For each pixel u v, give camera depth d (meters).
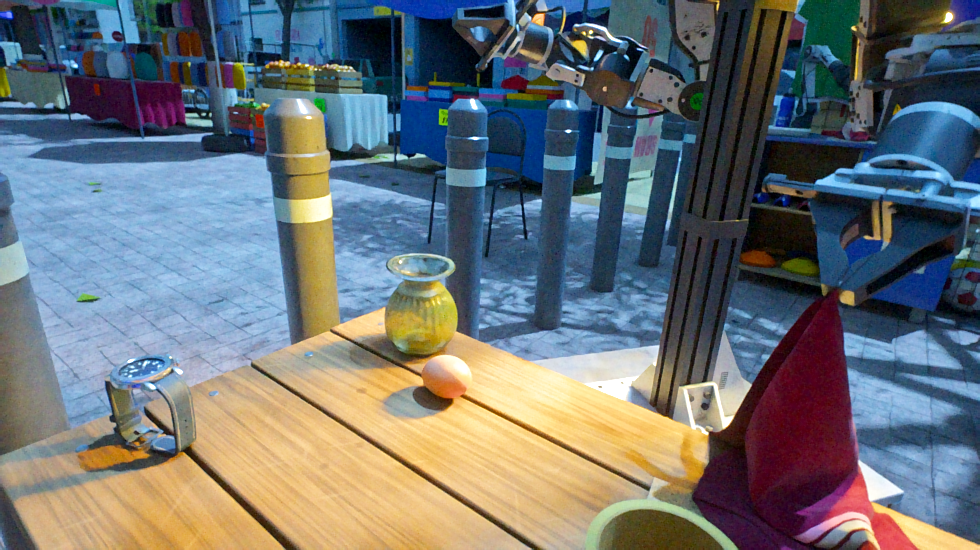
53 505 0.388
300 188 1.092
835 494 0.411
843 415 0.372
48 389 0.829
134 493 0.402
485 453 0.461
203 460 0.439
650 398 0.855
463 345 0.647
